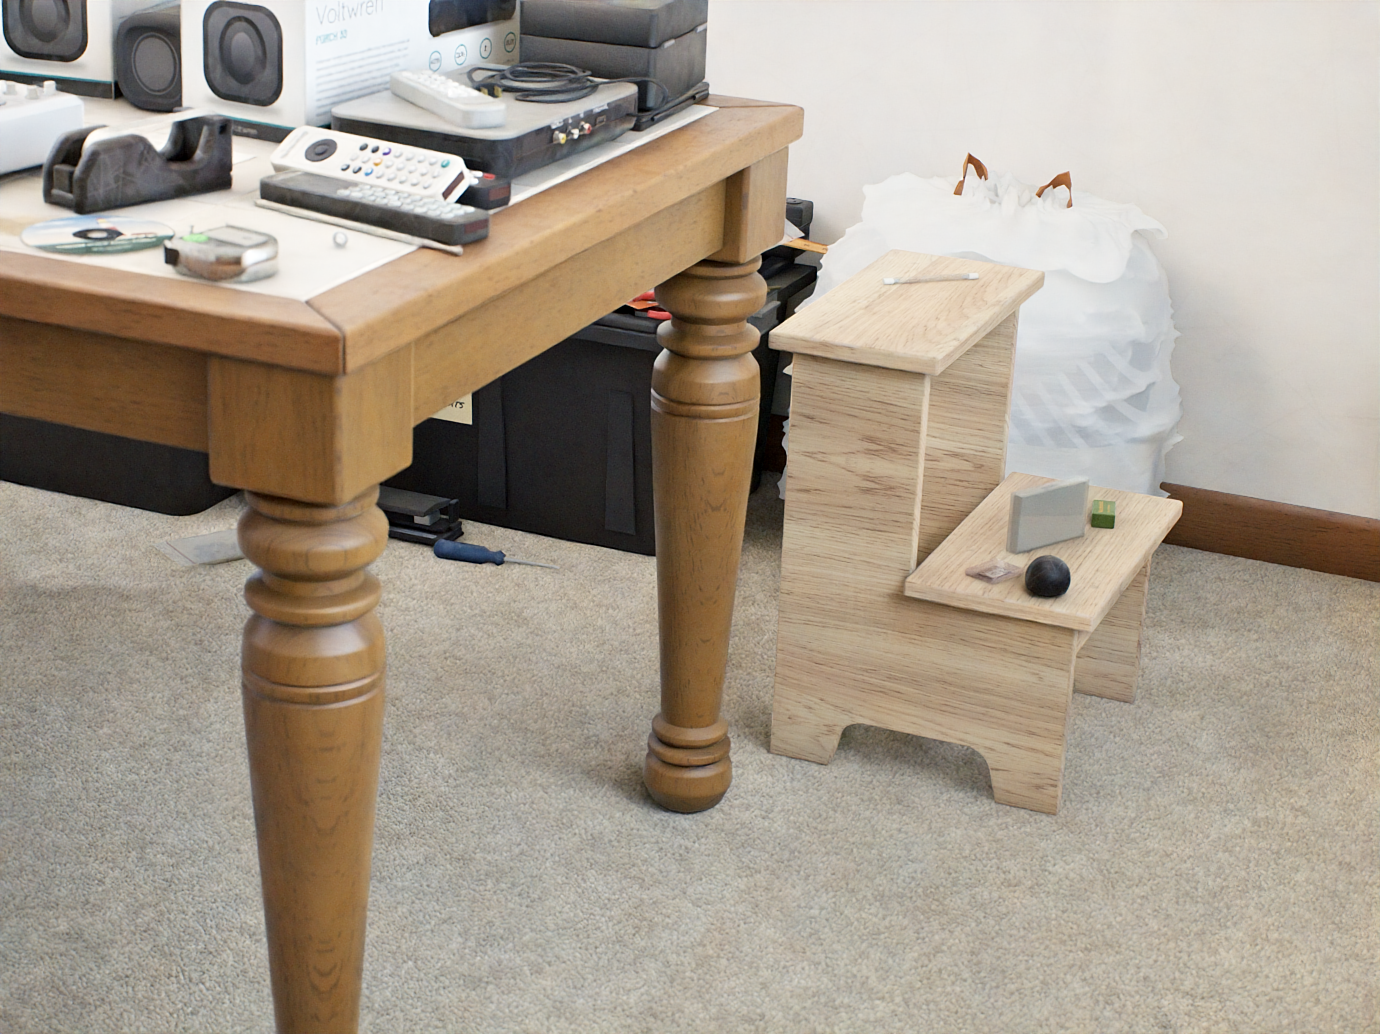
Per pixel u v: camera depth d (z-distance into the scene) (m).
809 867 2.796
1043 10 3.573
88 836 2.790
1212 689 3.267
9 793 2.873
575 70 2.495
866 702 2.976
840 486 2.907
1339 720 3.192
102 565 3.488
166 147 2.273
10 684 3.134
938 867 2.808
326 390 1.932
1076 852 2.853
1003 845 2.858
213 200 2.233
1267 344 3.593
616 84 2.498
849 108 3.724
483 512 3.674
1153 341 3.410
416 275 2.045
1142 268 3.435
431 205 2.158
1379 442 3.573
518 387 3.575
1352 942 2.692
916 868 2.803
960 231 3.365
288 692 2.033
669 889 2.736
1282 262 3.550
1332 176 3.489
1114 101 3.573
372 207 2.162
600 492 3.586
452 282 2.042
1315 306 3.551
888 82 3.690
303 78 2.392
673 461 2.740
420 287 2.015
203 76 2.449
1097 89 3.577
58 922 2.619
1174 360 3.651
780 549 3.643
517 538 3.640
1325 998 2.587
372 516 2.032
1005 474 3.371
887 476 2.881
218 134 2.242
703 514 2.755
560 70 2.520
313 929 2.119
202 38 2.437
